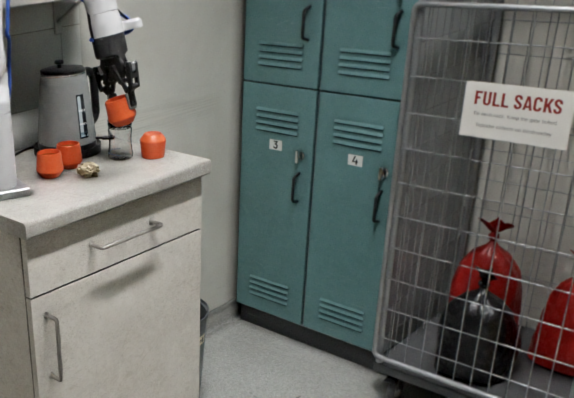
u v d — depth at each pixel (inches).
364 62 95.78
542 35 98.06
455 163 106.72
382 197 99.73
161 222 78.10
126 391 84.16
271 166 110.60
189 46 102.27
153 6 96.15
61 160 77.85
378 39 93.60
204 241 116.01
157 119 102.21
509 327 94.29
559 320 95.98
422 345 105.60
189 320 87.96
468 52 100.03
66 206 70.73
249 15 105.43
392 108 95.05
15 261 70.99
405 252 104.38
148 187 76.19
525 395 89.19
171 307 85.16
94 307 77.15
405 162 91.09
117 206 74.17
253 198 114.71
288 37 102.23
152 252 80.52
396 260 103.30
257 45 106.01
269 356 115.52
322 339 115.61
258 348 117.72
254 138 111.20
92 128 84.20
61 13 86.87
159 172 78.20
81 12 89.19
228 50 107.51
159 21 97.52
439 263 107.08
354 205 103.00
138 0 94.29
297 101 104.27
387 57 93.50
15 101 86.16
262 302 119.76
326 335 114.85
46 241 70.56
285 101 105.60
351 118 99.38
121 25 70.97
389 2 91.26
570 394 85.36
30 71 86.34
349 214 103.97
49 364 75.27
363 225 102.97
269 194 112.39
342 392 106.28
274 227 113.60
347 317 109.36
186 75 103.45
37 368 74.36
